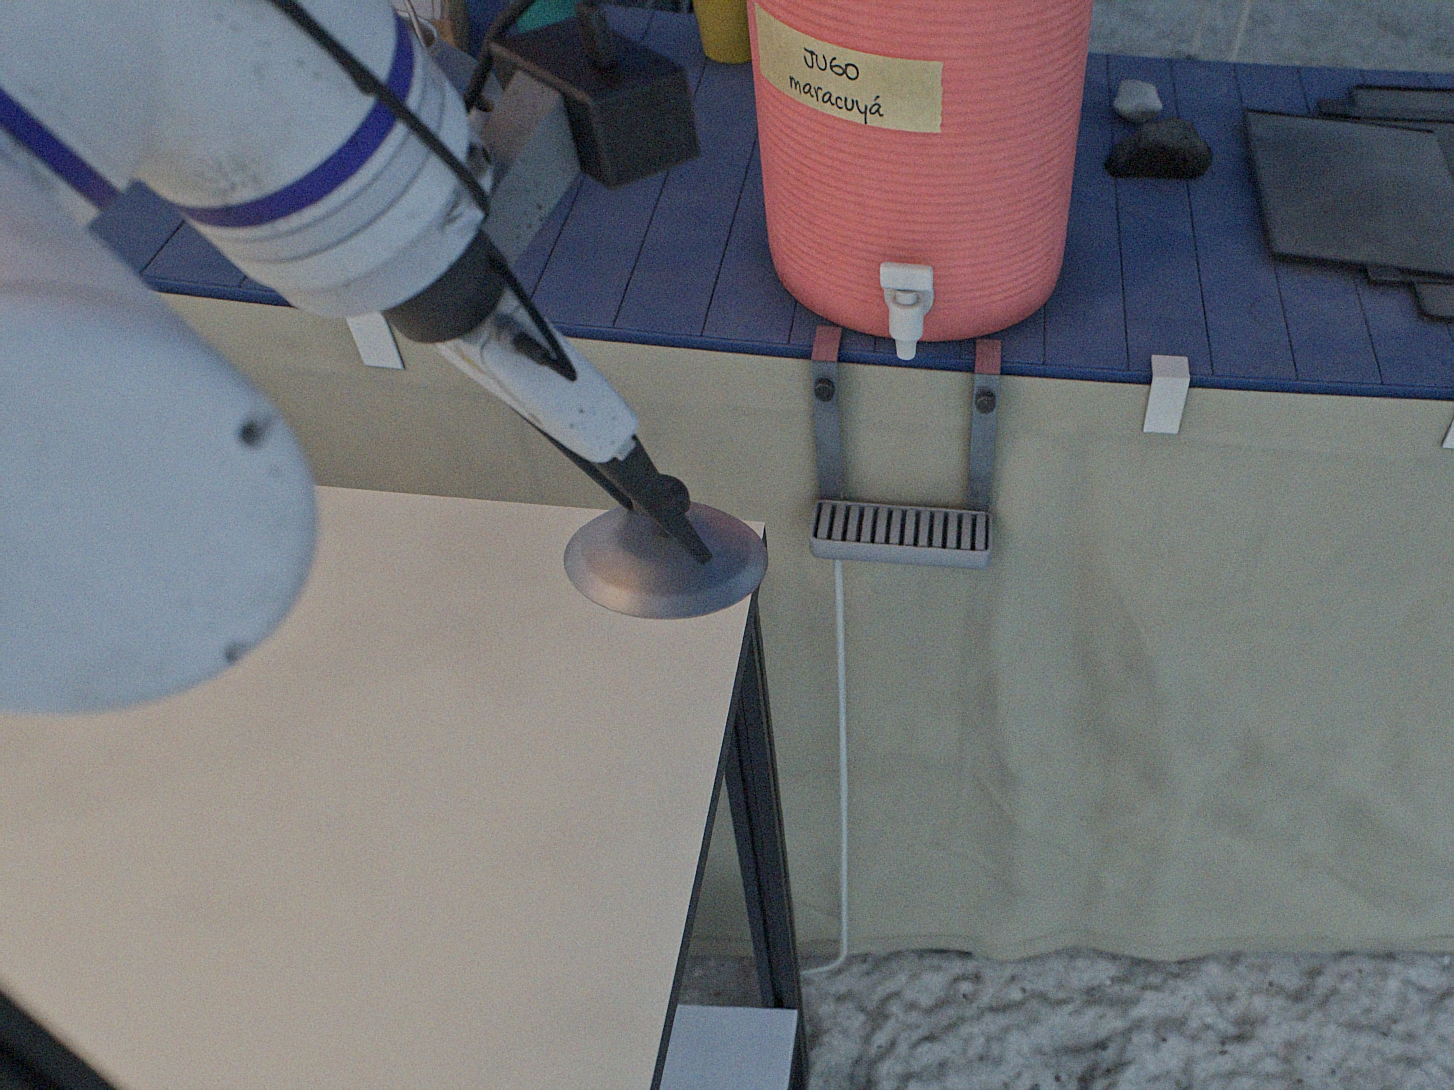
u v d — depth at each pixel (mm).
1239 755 1430
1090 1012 1662
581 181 1196
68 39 347
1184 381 1056
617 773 741
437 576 837
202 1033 623
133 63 360
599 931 672
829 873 1582
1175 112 1375
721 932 1655
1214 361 1080
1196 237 1211
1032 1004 1664
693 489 1156
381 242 427
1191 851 1555
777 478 1144
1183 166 1268
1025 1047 1623
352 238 422
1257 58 3659
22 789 708
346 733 747
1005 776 1414
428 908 675
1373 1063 1643
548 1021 636
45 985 635
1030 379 1063
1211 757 1423
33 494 266
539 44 494
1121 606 1248
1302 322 1127
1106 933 1702
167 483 282
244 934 658
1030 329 1095
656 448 1126
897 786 1463
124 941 652
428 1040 626
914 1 868
